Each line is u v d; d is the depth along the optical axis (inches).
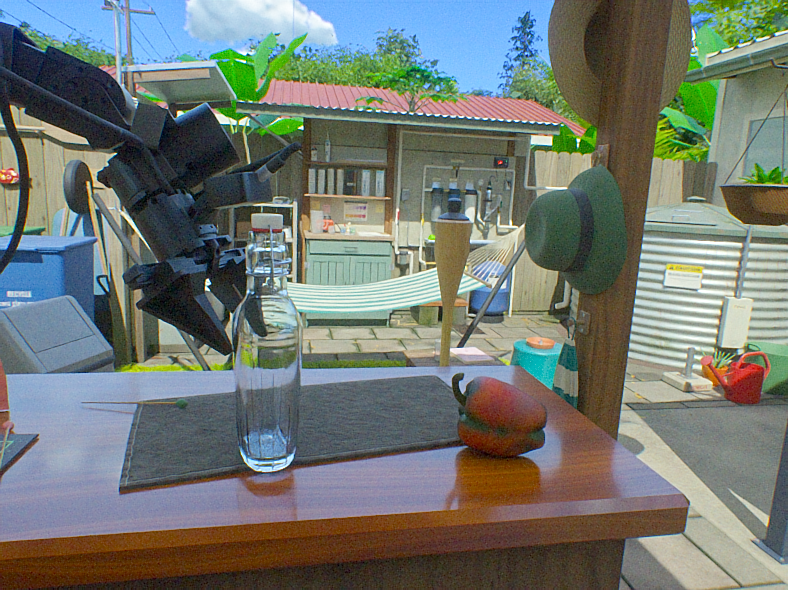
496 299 216.50
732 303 160.37
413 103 275.41
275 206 199.20
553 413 25.17
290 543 15.95
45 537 14.94
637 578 74.84
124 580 15.26
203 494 17.35
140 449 19.77
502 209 227.46
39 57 17.50
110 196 140.36
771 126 215.33
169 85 162.16
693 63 321.57
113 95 18.17
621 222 42.09
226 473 18.53
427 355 117.20
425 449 21.07
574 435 22.92
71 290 123.20
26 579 14.69
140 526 15.60
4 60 17.07
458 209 55.21
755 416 134.77
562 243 43.67
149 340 162.11
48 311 77.17
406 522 16.67
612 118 44.91
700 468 106.85
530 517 17.38
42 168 160.50
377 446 20.83
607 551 19.69
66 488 17.34
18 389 25.16
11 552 14.59
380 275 202.35
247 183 17.92
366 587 18.10
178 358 159.36
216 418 22.67
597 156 45.70
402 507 17.12
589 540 18.00
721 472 105.63
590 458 20.94
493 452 20.07
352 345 180.59
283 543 15.91
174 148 19.02
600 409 48.66
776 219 67.50
